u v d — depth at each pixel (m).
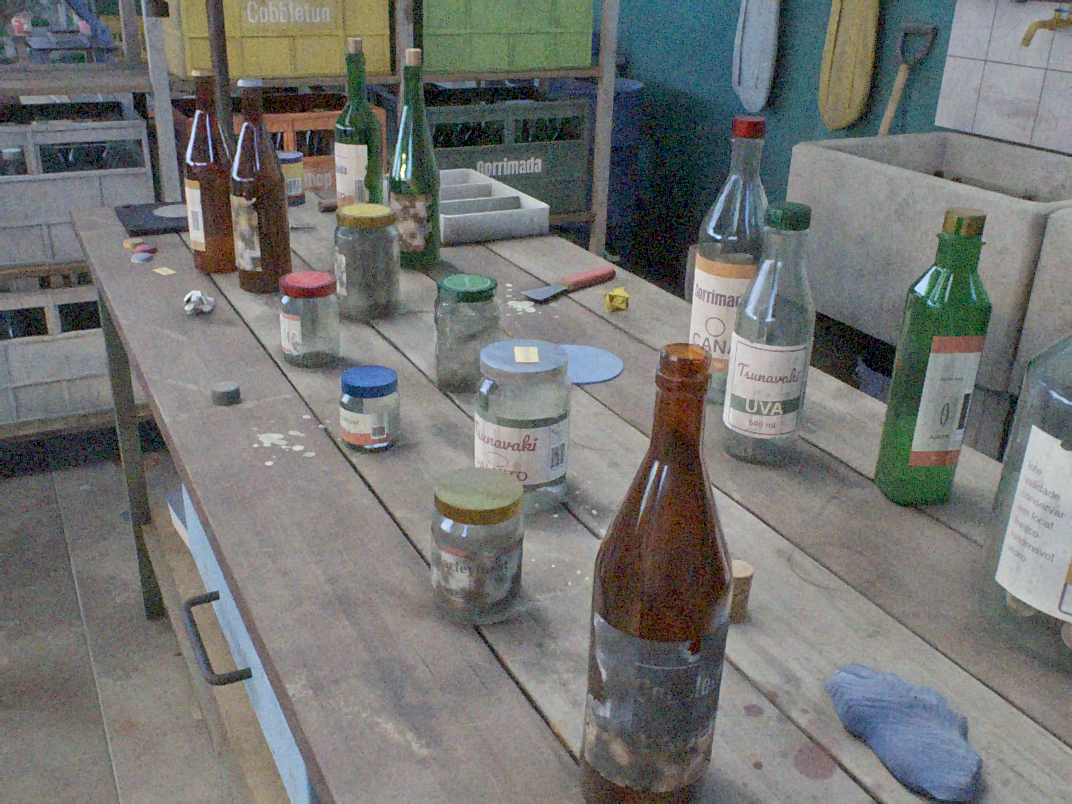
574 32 2.937
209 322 1.361
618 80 4.320
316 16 2.598
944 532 0.928
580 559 0.870
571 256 1.694
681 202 4.349
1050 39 2.746
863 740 0.681
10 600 2.219
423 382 1.203
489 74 2.842
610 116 3.061
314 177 2.758
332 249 1.690
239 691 1.618
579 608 0.806
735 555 0.882
